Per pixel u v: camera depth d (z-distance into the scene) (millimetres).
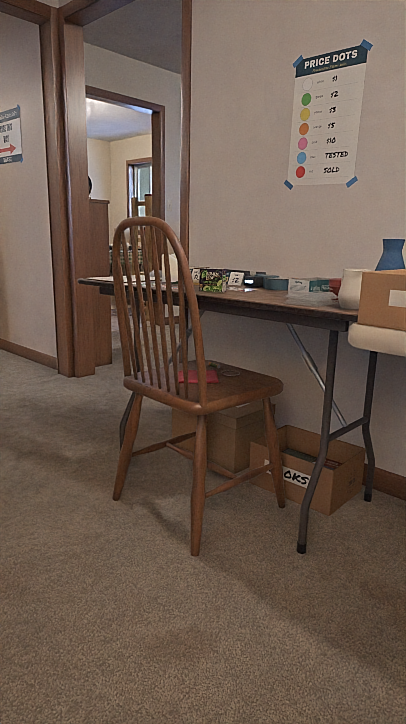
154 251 1329
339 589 1315
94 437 2279
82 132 2923
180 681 1034
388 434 1787
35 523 1591
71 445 2188
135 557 1429
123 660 1083
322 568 1398
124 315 1530
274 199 1960
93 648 1110
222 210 2156
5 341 3912
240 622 1195
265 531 1570
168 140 4816
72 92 2833
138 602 1256
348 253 1780
